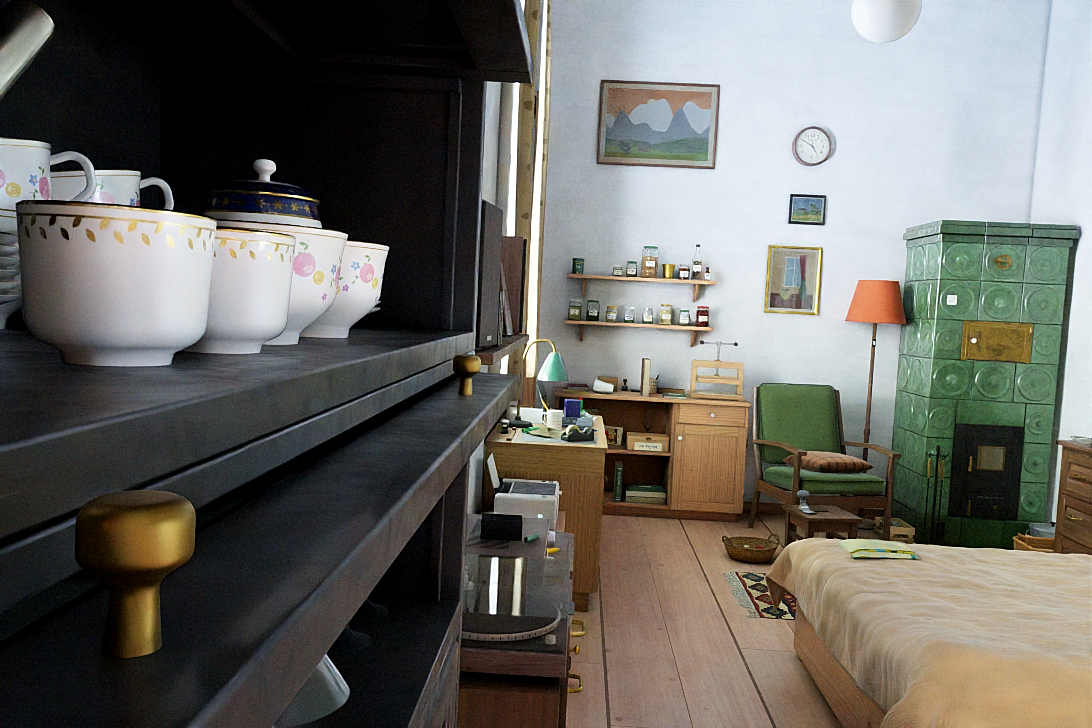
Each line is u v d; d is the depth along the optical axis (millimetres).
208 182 838
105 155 745
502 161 4052
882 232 6328
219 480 256
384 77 814
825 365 6398
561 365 4605
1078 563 3505
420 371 573
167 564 161
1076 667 2377
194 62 832
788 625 4154
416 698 645
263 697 169
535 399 5929
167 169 839
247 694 160
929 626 2620
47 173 497
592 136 6341
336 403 375
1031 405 5732
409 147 831
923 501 5790
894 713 2345
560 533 3061
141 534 157
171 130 836
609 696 3296
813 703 3338
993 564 3434
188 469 237
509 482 4037
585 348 6438
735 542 5354
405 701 640
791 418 5988
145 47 803
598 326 6425
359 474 335
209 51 831
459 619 861
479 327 1803
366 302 587
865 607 2866
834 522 5053
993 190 6289
